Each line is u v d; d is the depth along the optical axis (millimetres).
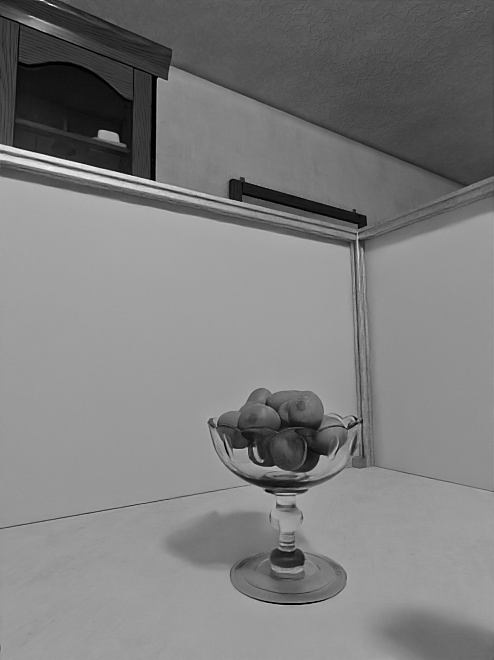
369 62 1744
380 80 1852
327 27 1565
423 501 839
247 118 1936
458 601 470
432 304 1044
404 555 591
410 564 563
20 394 757
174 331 926
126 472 841
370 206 2344
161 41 1619
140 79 1290
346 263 1231
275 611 455
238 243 1038
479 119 2148
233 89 1896
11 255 772
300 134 2108
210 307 979
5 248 768
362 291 1221
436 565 559
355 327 1212
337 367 1170
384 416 1149
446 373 1004
